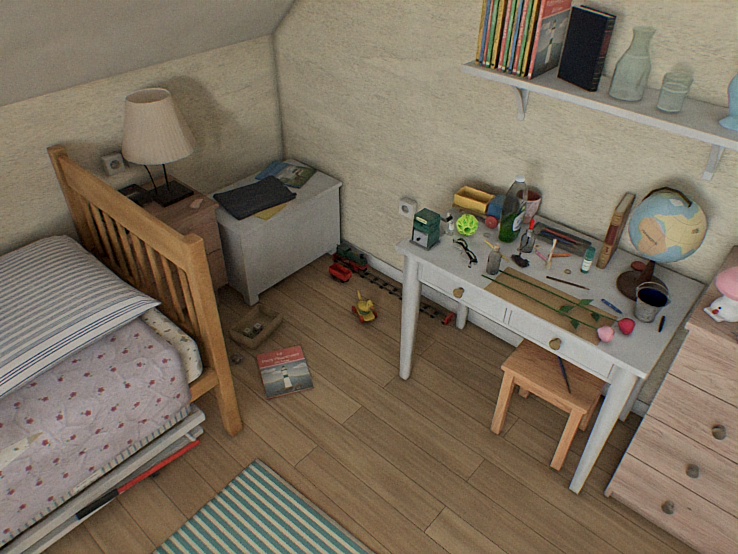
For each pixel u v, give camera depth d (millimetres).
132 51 1983
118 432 1568
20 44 1589
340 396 2180
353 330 2472
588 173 1820
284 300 2624
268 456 1963
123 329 1702
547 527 1772
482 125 2010
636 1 1493
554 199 1951
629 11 1516
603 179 1795
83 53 1817
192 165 2512
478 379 2259
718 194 1579
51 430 1422
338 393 2192
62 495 1500
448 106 2072
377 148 2426
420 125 2205
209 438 2018
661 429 1555
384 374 2273
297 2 2343
